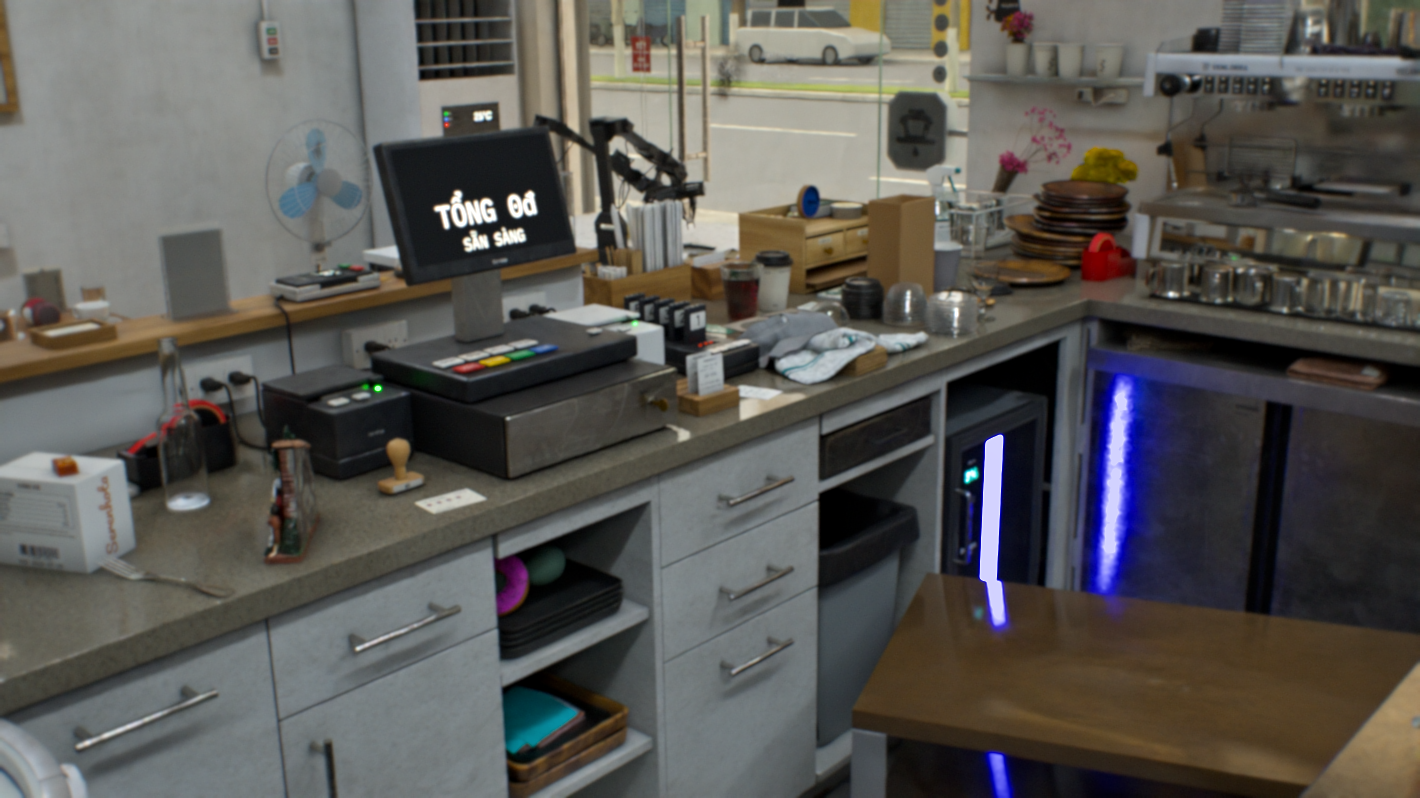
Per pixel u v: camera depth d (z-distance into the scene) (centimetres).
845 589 277.0
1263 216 313.3
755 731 255.7
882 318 303.1
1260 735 221.5
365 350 252.2
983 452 304.4
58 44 420.6
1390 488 282.0
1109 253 336.1
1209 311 304.9
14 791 113.3
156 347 222.4
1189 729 223.6
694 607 236.0
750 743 255.2
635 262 305.1
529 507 200.5
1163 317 308.1
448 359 215.8
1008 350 300.3
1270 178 324.7
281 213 486.5
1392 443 279.8
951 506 297.1
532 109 555.8
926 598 272.9
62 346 215.0
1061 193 356.1
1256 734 221.8
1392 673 240.6
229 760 173.0
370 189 509.6
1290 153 321.7
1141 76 385.5
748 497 234.4
